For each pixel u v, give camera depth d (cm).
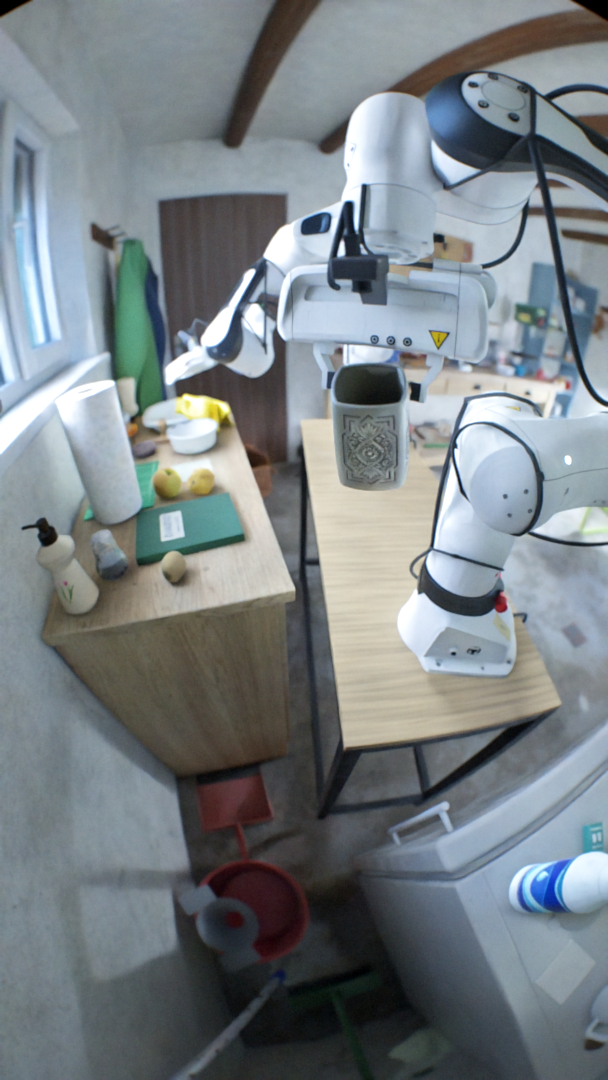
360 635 57.4
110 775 60.1
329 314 28.0
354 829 96.1
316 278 26.4
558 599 171.9
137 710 71.6
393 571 68.9
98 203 78.4
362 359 99.6
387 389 32.6
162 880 60.6
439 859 31.5
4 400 54.9
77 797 44.1
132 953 31.7
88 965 20.8
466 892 26.6
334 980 52.5
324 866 86.5
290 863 87.4
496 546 40.0
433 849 33.1
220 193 141.2
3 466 37.7
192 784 106.7
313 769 113.1
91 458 59.8
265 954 52.5
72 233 67.6
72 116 33.0
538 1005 10.9
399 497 89.4
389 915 54.0
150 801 76.7
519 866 27.7
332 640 56.8
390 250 24.9
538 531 220.5
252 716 87.5
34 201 48.2
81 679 59.5
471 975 20.9
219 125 97.6
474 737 118.8
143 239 147.8
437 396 279.5
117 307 99.5
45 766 38.9
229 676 71.6
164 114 75.1
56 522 63.5
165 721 78.0
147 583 57.9
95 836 43.7
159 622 53.4
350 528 79.1
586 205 112.5
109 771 60.4
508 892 25.3
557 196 121.2
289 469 274.8
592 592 174.8
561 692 128.7
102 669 59.2
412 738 43.8
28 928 17.0
